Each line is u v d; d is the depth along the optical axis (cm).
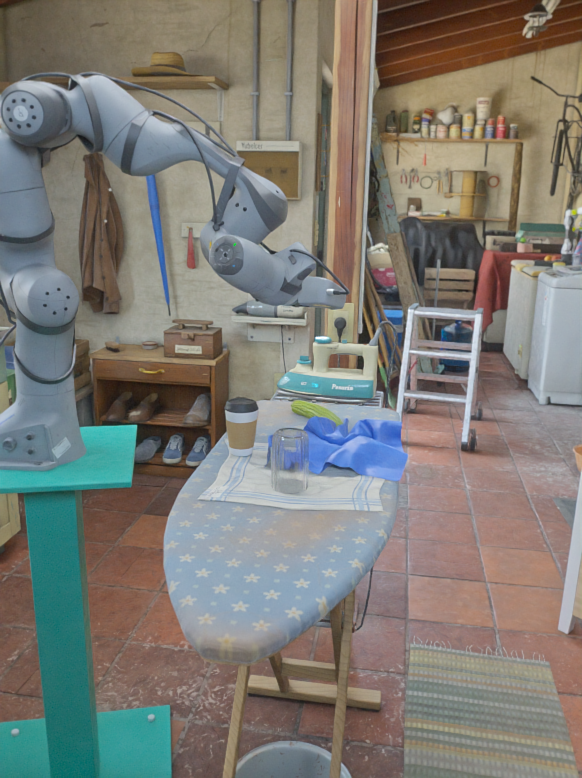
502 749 175.8
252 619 81.4
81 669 149.3
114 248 346.9
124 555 268.8
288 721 184.5
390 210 519.8
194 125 325.3
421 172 770.8
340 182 193.8
